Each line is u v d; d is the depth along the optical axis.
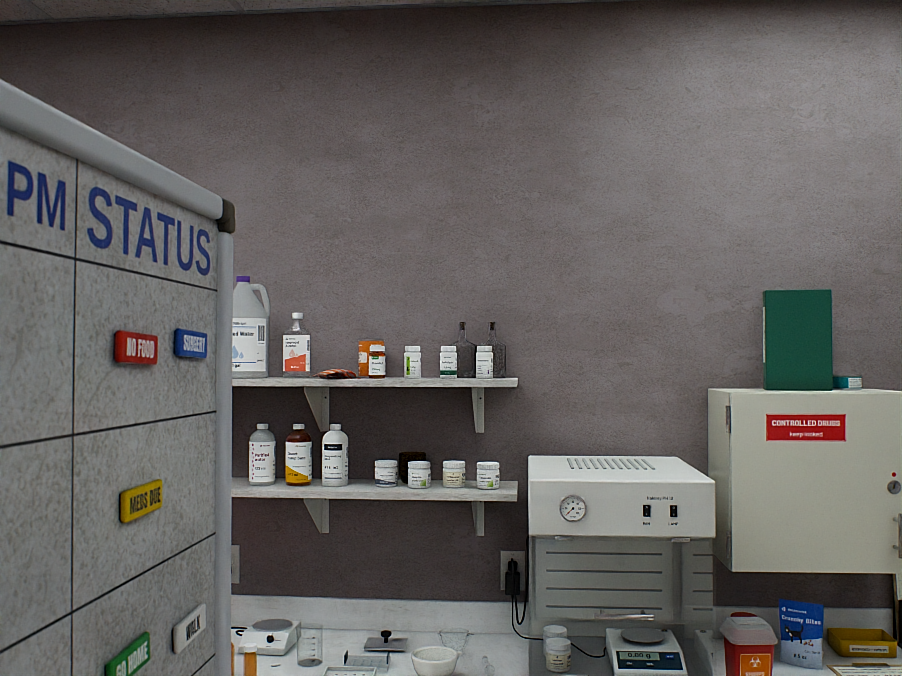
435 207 2.523
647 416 2.453
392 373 2.518
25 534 0.475
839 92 2.436
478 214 2.512
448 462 2.349
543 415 2.478
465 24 2.532
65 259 0.519
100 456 0.561
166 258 0.666
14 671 0.463
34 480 0.485
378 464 2.356
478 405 2.489
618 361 2.465
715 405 2.340
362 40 2.557
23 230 0.475
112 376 0.578
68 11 2.567
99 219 0.560
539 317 2.488
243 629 2.486
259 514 2.539
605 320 2.472
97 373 0.558
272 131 2.571
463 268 2.510
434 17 2.541
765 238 2.441
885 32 2.430
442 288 2.514
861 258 2.417
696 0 2.478
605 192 2.483
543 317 2.487
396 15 2.551
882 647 2.228
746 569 2.156
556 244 2.490
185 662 0.700
